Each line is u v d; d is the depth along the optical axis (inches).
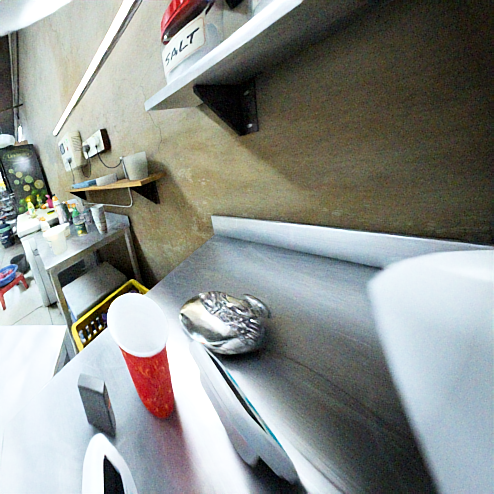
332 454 6.23
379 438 6.44
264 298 10.87
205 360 6.99
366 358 7.98
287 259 13.42
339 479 5.94
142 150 25.86
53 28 39.13
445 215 10.16
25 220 66.56
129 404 7.86
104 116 31.85
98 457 5.67
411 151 10.15
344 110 11.05
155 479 6.27
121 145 29.99
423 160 10.04
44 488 6.76
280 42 9.30
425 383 2.90
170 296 12.65
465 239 10.11
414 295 2.70
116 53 24.72
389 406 6.94
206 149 17.81
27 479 7.04
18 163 92.33
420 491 5.84
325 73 11.21
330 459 6.17
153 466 6.46
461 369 2.58
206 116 16.92
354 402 7.03
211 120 16.65
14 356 15.40
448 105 9.41
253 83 13.52
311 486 5.87
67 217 46.84
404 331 2.86
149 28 19.48
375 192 11.13
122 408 7.81
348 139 11.20
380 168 10.80
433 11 9.25
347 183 11.67
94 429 7.51
